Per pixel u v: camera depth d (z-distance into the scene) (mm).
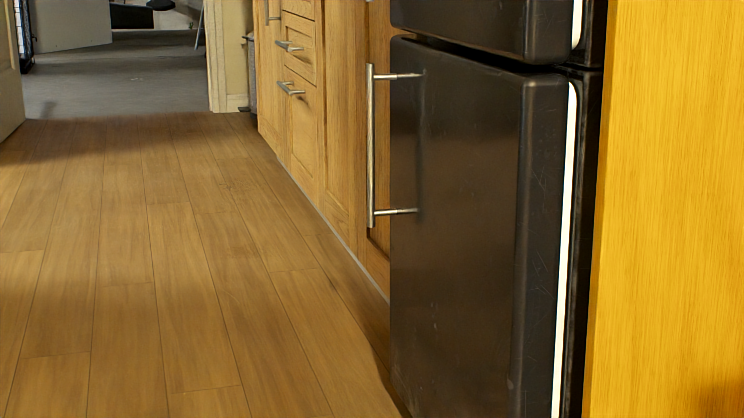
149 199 2704
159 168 3090
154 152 3337
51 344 1709
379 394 1509
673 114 854
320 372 1589
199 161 3190
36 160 3219
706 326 931
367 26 1663
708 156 877
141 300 1922
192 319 1821
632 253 884
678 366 935
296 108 2457
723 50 850
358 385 1541
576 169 918
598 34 876
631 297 897
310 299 1922
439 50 1115
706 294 920
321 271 2090
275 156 3261
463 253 1073
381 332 1754
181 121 3942
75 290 1981
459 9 1024
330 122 2049
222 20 4040
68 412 1456
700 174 880
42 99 4551
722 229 904
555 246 926
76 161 3200
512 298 941
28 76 5397
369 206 1324
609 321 898
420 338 1270
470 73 1007
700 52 844
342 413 1448
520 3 866
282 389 1528
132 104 4387
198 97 4587
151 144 3475
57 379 1569
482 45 968
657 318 912
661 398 940
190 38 7695
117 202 2674
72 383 1554
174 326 1788
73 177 2973
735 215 904
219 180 2924
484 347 1029
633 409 934
